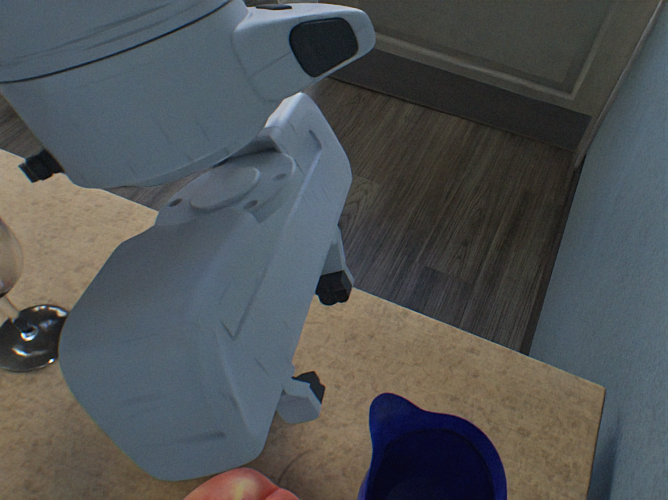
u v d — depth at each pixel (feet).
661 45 4.250
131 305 0.641
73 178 0.708
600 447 2.076
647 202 2.794
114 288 0.674
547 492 1.669
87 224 1.833
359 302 1.889
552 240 5.800
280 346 0.806
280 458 1.558
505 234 5.704
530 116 6.351
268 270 0.826
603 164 4.715
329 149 1.144
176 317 0.622
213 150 0.712
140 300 0.644
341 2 5.681
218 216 0.759
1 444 1.424
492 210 5.853
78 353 0.623
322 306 1.850
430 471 1.604
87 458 1.453
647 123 3.581
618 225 3.230
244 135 0.782
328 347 1.774
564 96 6.072
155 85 0.655
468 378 1.819
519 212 5.923
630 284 2.518
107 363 0.619
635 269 2.534
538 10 5.372
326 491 1.537
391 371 1.774
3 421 1.455
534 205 6.031
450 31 5.721
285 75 0.786
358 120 6.178
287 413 0.917
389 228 5.419
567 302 3.843
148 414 0.636
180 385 0.625
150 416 0.637
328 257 1.139
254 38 0.741
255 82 0.744
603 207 3.923
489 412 1.770
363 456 1.610
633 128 4.002
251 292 0.786
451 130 6.423
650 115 3.589
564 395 1.862
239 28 0.728
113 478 1.441
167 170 0.692
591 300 3.153
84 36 0.611
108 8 0.617
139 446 0.654
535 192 6.149
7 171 1.877
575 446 1.770
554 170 6.424
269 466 1.541
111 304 0.649
